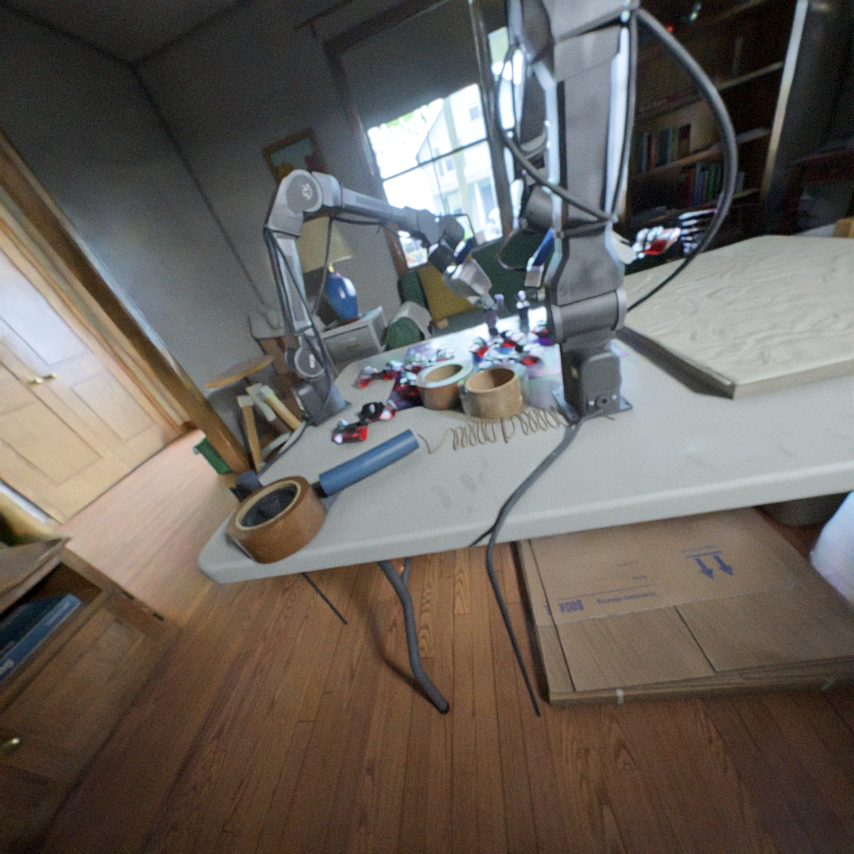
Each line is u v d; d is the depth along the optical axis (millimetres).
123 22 1790
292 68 2061
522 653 883
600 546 1000
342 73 2062
